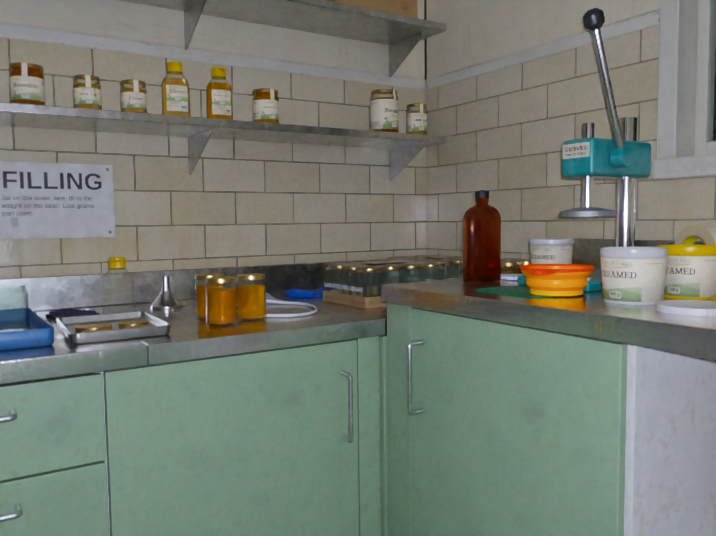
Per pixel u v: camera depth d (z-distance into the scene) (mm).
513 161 2024
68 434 1159
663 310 996
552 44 1870
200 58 1910
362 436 1505
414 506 1447
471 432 1274
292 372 1397
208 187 1949
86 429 1175
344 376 1469
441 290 1348
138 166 1835
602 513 1024
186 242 1922
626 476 1007
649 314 980
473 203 2186
